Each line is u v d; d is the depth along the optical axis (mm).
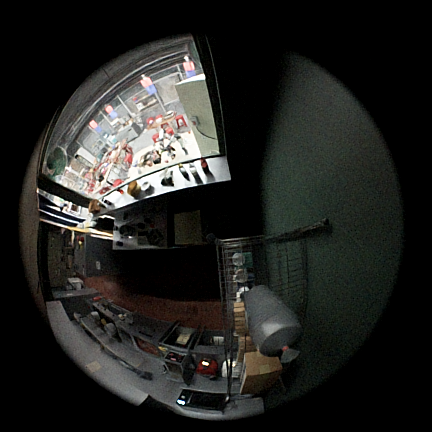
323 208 287
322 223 270
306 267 388
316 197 317
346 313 106
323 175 248
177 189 928
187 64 677
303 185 386
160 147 1849
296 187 446
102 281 2423
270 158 648
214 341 1416
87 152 3073
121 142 2560
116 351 734
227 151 832
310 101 123
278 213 717
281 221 685
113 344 885
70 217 1223
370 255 81
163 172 948
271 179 728
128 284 2232
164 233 1359
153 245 1354
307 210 392
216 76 230
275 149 540
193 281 2016
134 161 1882
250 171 1116
